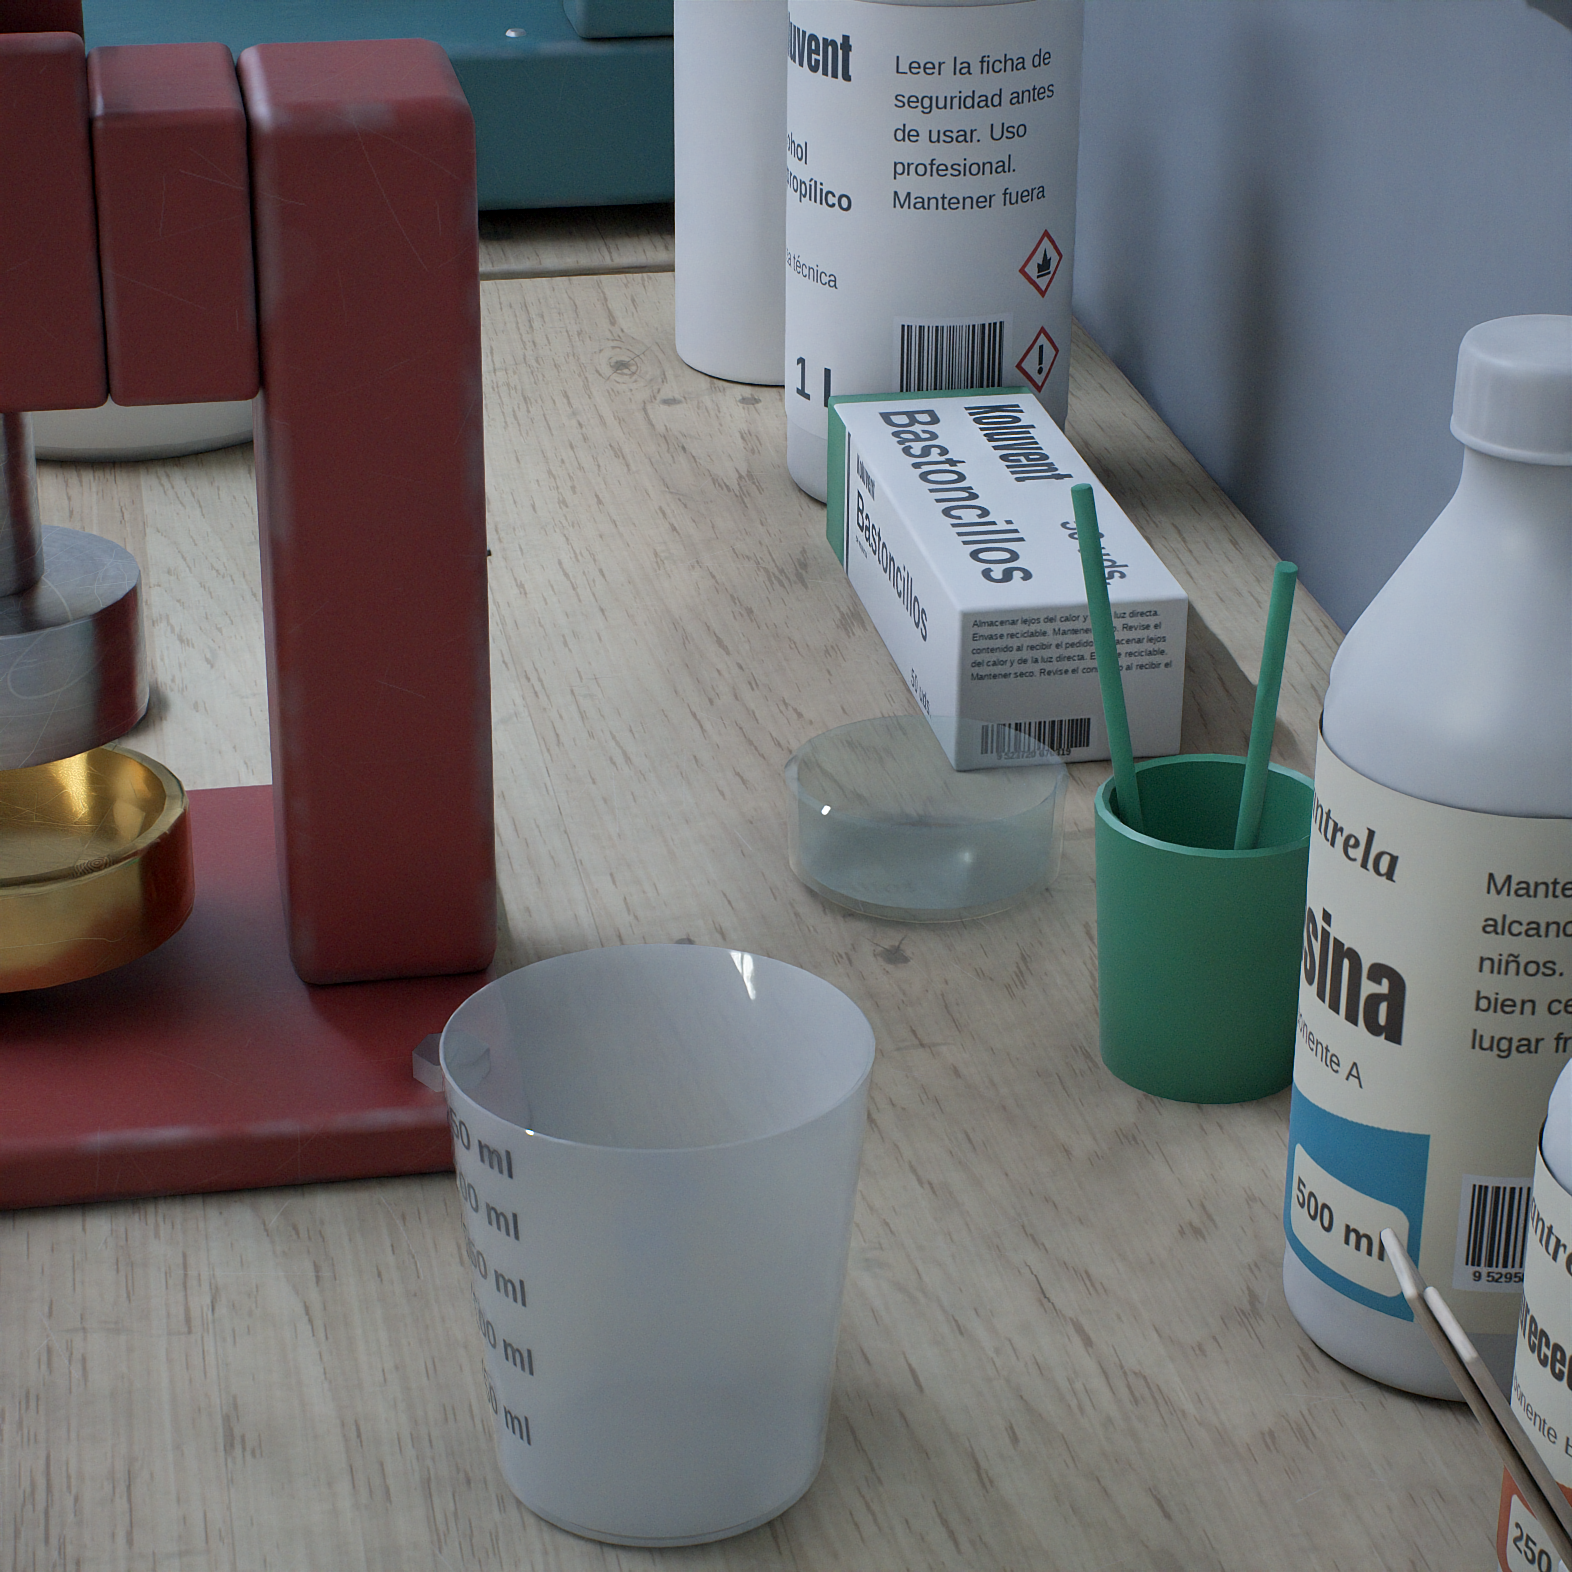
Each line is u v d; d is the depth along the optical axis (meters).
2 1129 0.752
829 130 1.076
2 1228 0.748
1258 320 1.137
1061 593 0.944
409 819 0.793
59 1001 0.802
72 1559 0.648
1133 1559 0.650
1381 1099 0.673
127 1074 0.773
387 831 0.793
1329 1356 0.709
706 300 1.230
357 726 0.782
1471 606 0.643
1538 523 0.640
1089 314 1.331
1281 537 1.129
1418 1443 0.683
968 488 1.015
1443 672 0.644
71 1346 0.709
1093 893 0.890
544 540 1.103
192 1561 0.648
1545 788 0.638
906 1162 0.774
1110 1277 0.734
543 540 1.103
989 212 1.075
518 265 1.361
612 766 0.955
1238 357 1.159
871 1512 0.662
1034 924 0.875
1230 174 1.154
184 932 0.832
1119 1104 0.797
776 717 0.984
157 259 0.733
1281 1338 0.715
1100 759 0.959
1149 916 0.782
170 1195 0.760
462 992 0.807
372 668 0.777
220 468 1.158
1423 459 1.002
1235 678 1.011
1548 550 0.640
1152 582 0.952
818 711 0.988
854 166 1.074
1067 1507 0.664
